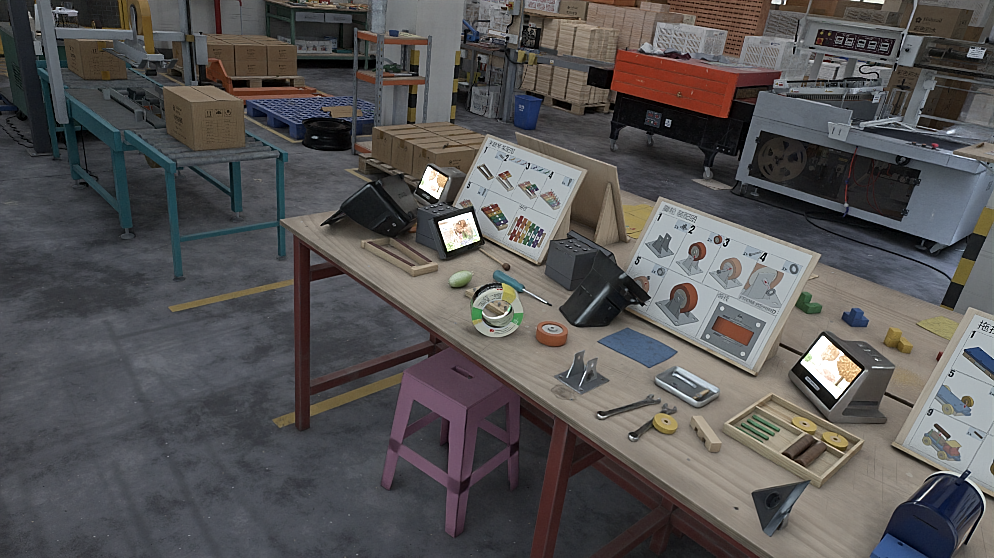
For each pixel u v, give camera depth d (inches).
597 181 87.66
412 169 196.34
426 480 91.41
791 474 50.96
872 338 73.53
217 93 135.96
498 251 83.93
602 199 89.36
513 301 63.06
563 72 341.73
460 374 83.25
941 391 54.57
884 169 209.31
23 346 109.16
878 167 210.40
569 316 69.40
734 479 49.67
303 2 371.87
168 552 76.63
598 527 87.22
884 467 53.08
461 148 195.06
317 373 111.19
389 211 79.62
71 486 83.87
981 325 54.08
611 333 67.85
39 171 181.29
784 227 210.39
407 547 80.83
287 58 313.68
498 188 87.89
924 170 195.77
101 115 147.78
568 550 83.20
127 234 150.19
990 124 245.64
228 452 92.14
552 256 77.32
